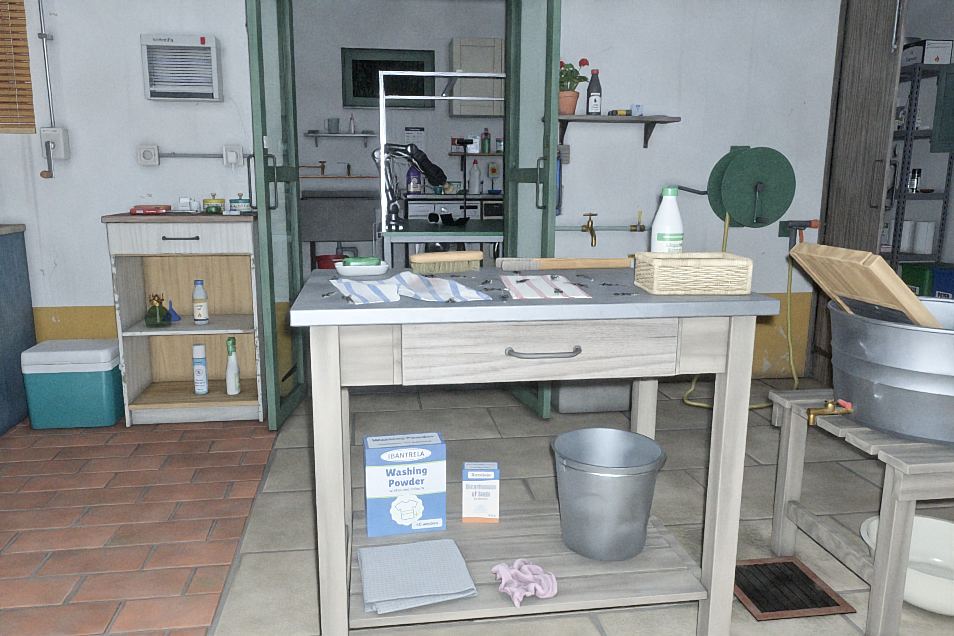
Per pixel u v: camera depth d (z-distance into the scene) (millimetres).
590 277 1625
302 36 6029
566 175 3443
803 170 3610
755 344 3757
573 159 3433
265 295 2848
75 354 2946
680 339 1369
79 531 2137
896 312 1622
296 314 1216
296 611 1748
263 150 2747
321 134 6077
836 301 1830
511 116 3283
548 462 2670
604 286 1491
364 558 1576
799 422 1933
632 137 3453
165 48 3054
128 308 3030
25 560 1975
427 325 1275
